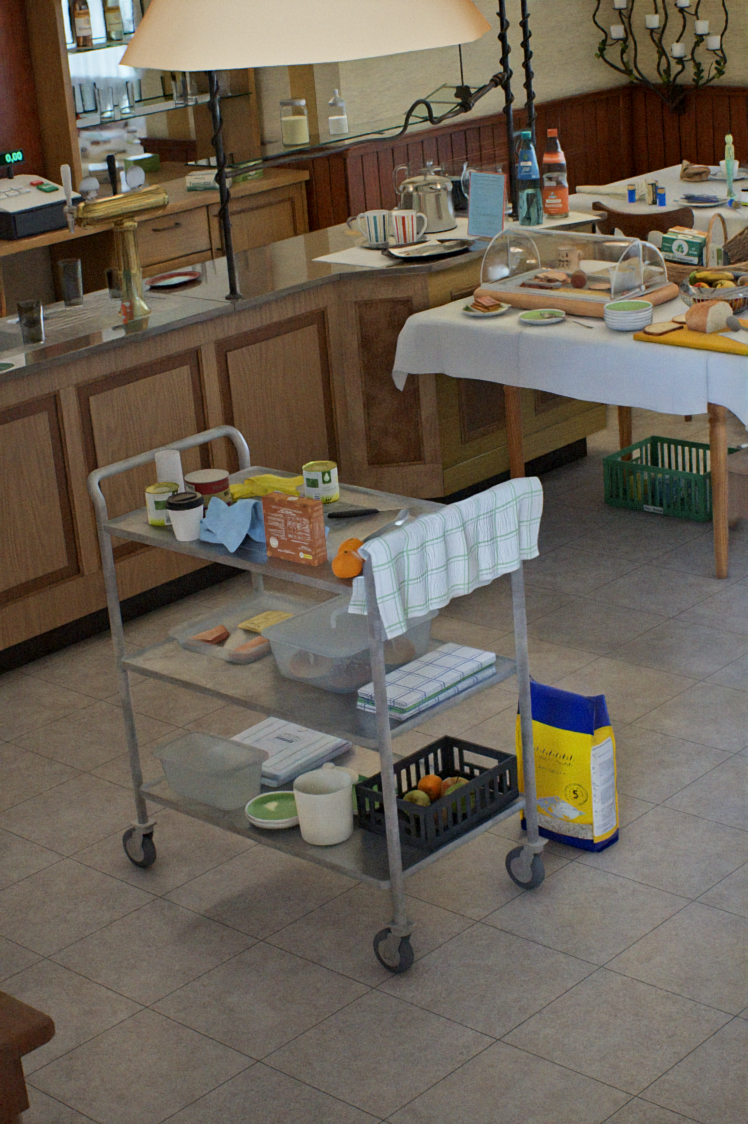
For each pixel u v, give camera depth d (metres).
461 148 8.988
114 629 4.514
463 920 4.397
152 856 4.699
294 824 4.393
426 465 6.807
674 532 6.627
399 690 4.167
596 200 8.227
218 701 5.627
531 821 4.422
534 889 4.499
